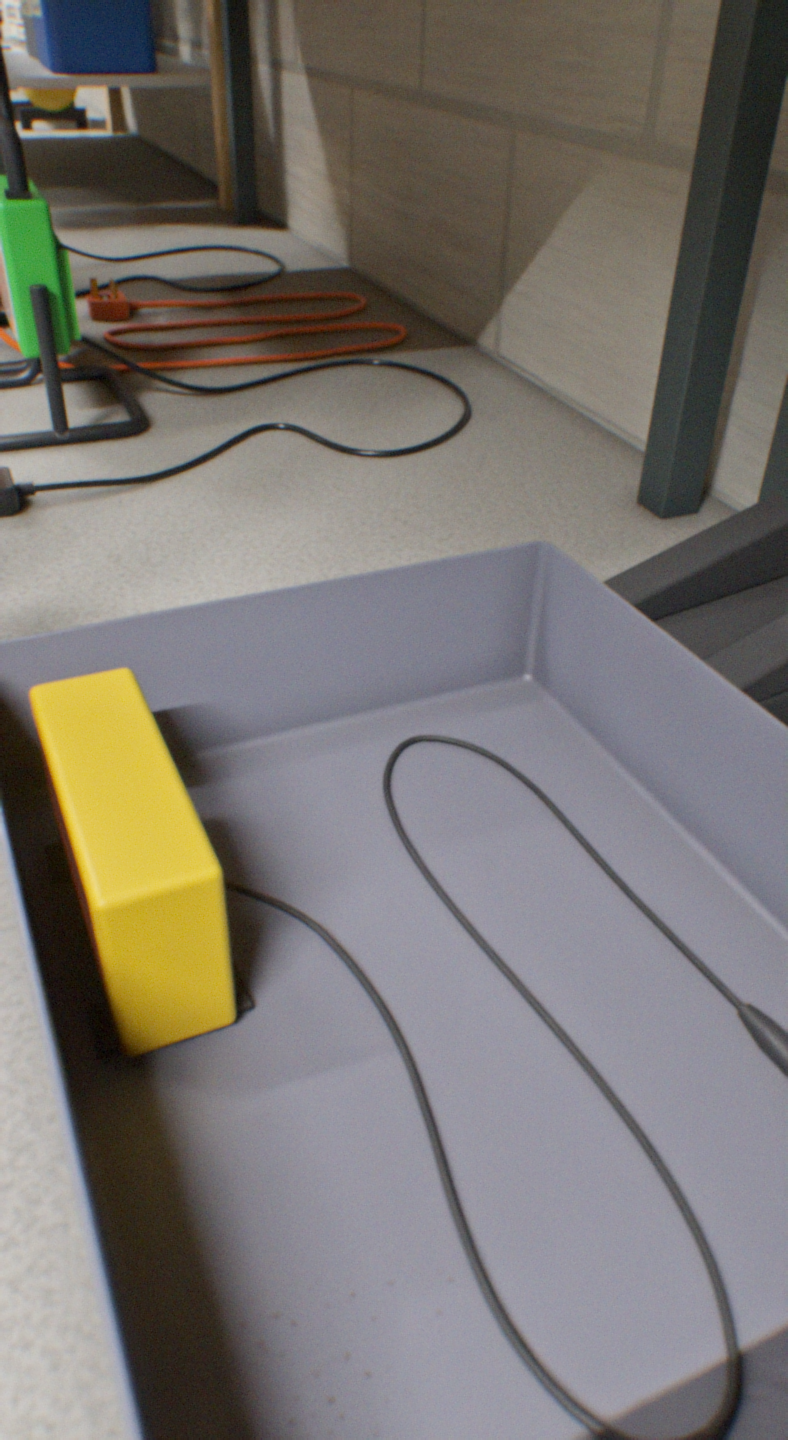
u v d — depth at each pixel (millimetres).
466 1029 405
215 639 510
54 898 457
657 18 793
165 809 376
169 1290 322
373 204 1358
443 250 1200
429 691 585
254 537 762
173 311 1269
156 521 782
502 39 996
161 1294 321
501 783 529
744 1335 315
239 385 1027
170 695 516
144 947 355
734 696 446
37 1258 332
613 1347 311
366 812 509
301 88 1515
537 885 470
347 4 1309
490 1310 317
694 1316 319
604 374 951
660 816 510
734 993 422
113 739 409
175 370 1080
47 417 959
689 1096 382
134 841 362
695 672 467
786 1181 356
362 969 428
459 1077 387
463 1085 384
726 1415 293
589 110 893
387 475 863
